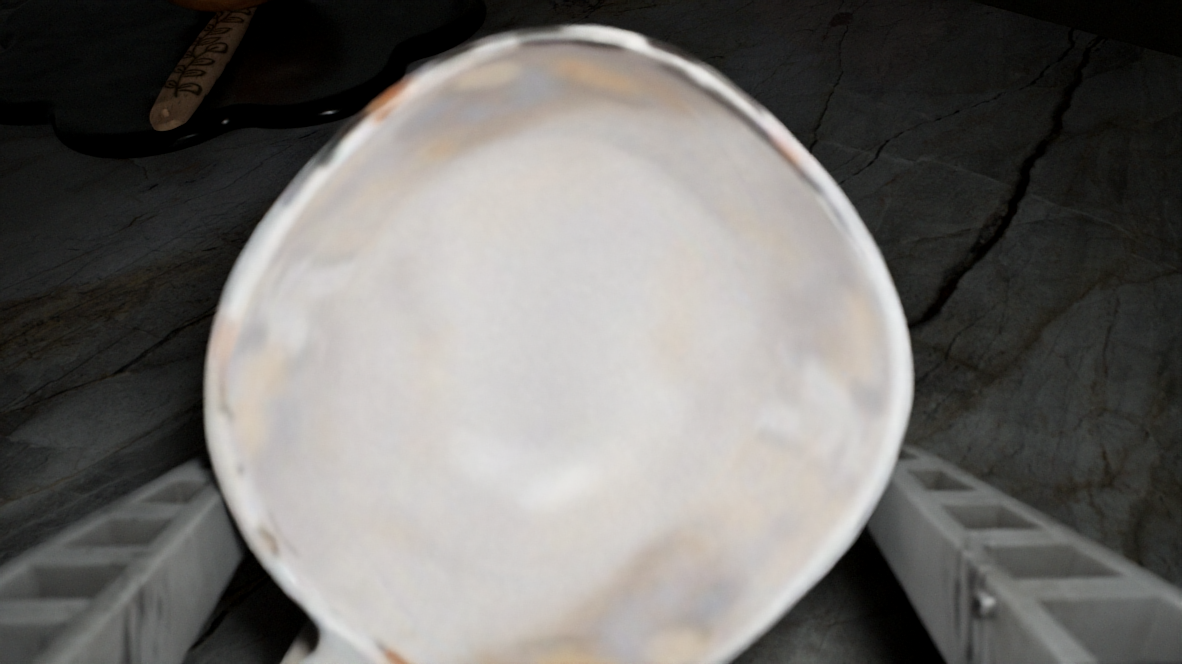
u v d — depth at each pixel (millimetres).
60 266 359
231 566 112
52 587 92
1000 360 295
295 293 119
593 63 110
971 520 107
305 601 107
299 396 124
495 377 153
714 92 106
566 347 154
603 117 127
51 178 412
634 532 148
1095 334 302
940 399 283
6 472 278
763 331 144
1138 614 87
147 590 89
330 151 101
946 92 433
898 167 385
